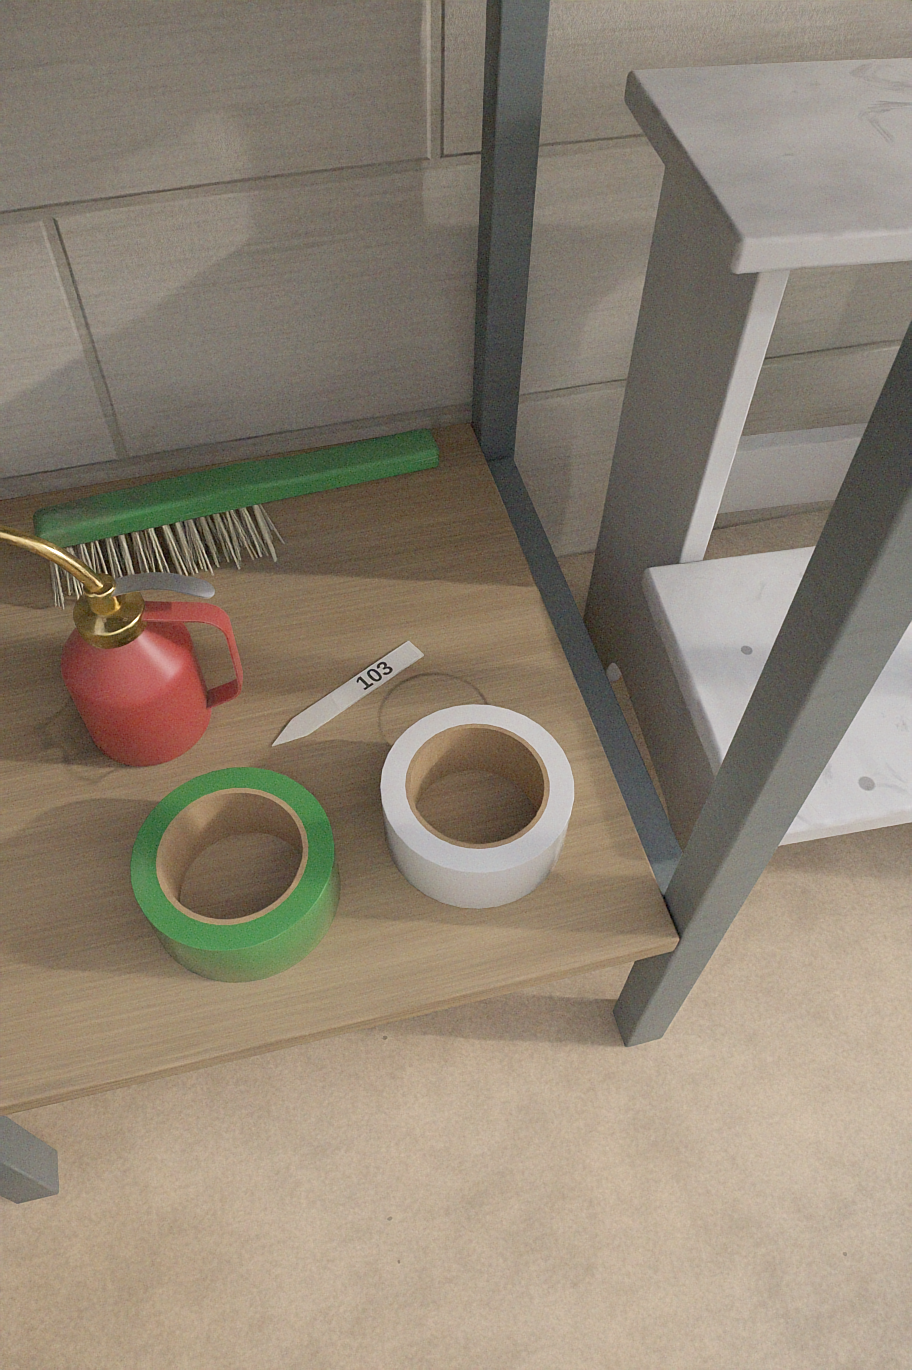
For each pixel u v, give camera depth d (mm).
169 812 562
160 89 591
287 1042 543
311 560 738
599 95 661
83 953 563
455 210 702
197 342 734
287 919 526
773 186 507
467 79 632
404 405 828
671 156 540
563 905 584
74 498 773
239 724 654
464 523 762
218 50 582
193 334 728
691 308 610
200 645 691
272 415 803
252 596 717
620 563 829
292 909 530
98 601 548
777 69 589
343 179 664
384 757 641
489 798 625
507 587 725
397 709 663
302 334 751
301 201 669
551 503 965
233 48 584
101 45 564
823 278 830
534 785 606
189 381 758
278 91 610
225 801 576
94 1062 528
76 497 773
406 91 629
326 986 555
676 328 638
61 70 569
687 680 638
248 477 688
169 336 724
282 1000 550
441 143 662
